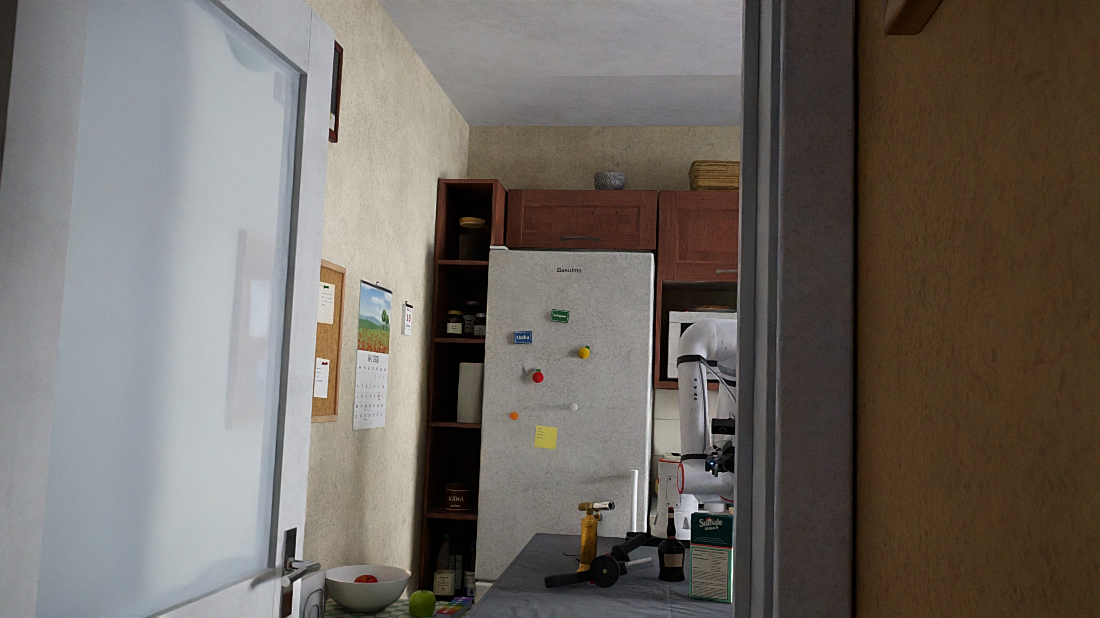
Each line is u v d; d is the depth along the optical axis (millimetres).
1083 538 277
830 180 621
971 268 385
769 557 614
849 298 612
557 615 1706
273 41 1461
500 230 3549
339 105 2391
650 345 3152
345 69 2483
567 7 2737
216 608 1323
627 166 3910
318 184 1643
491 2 2722
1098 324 271
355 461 2642
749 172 730
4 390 909
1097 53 275
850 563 595
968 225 390
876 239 563
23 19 924
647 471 3113
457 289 3777
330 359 2389
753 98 736
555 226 3588
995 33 363
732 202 3503
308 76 1592
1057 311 299
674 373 3408
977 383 374
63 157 986
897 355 505
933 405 435
